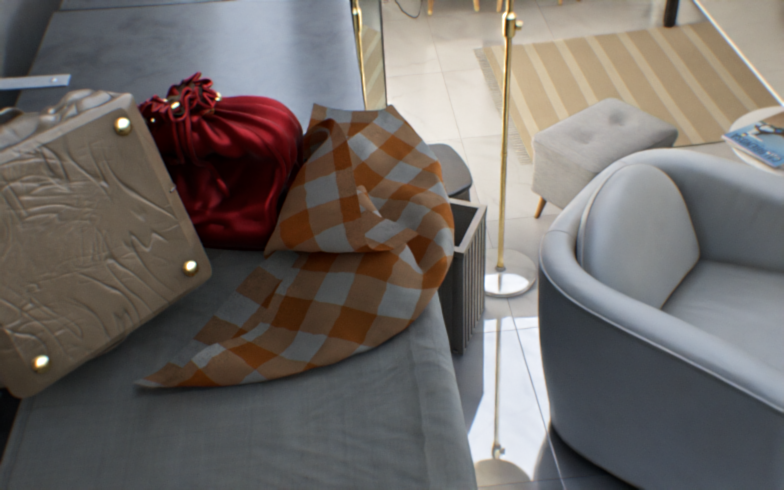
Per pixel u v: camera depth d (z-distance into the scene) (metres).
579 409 2.558
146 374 0.662
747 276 2.716
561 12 5.062
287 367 0.649
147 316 0.649
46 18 1.317
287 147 0.717
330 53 1.036
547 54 4.697
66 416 0.636
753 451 2.210
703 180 2.731
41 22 1.293
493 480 2.712
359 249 0.685
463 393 2.972
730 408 2.180
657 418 2.356
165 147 0.710
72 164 0.604
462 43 4.846
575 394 2.527
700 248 2.827
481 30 4.949
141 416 0.632
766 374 2.131
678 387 2.248
